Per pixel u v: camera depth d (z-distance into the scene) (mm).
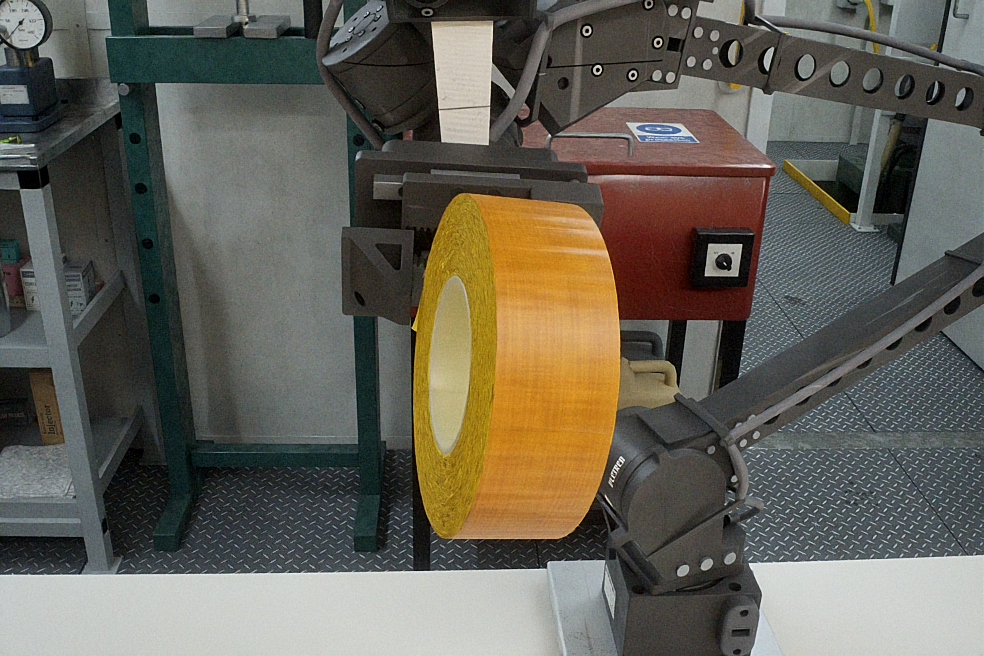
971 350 3005
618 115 1924
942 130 3186
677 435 636
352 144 1864
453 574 818
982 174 2942
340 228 2217
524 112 1925
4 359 1800
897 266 3510
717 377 1806
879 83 624
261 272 2254
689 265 1672
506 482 308
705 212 1641
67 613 758
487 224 318
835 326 693
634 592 687
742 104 2134
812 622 773
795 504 2291
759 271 3683
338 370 2370
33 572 1989
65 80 2018
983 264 678
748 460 2464
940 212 3203
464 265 341
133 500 2234
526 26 523
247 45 1750
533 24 514
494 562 2070
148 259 1945
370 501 2184
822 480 2387
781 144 5538
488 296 308
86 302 2011
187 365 2348
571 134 1616
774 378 672
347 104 499
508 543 2131
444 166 435
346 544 2112
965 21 3031
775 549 2132
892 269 3745
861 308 699
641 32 486
